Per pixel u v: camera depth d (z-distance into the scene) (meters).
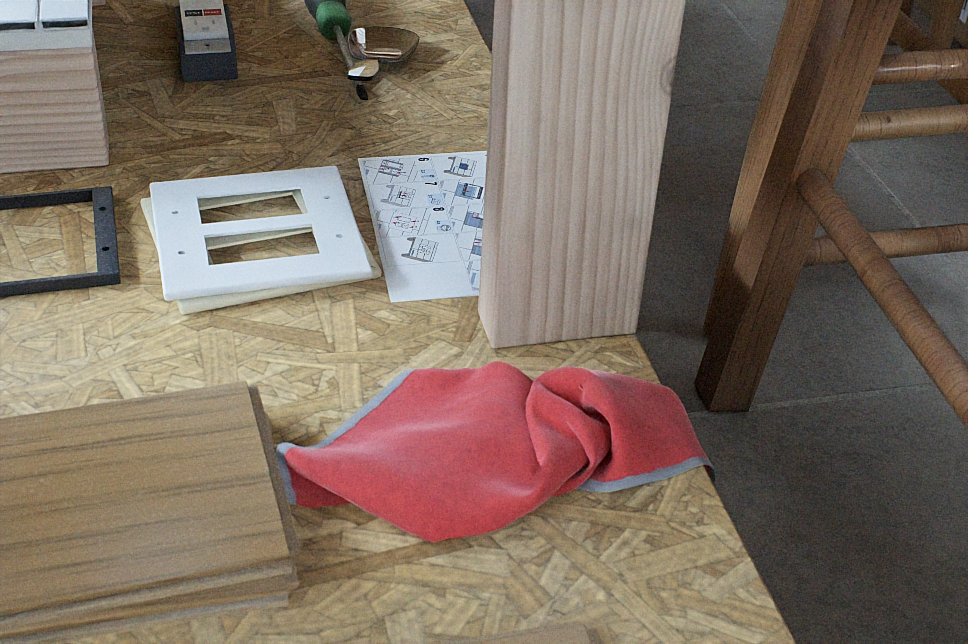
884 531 0.903
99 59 1.035
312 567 0.631
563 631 0.592
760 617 0.619
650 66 0.677
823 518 0.910
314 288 0.806
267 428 0.678
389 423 0.712
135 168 0.910
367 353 0.761
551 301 0.756
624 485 0.676
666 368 1.032
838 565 0.876
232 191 0.868
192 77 1.009
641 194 0.724
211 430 0.669
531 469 0.673
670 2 0.658
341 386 0.737
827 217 0.835
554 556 0.644
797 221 0.894
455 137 0.964
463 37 1.096
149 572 0.593
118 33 1.072
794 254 0.911
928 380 1.034
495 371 0.728
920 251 0.946
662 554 0.648
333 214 0.852
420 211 0.882
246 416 0.678
